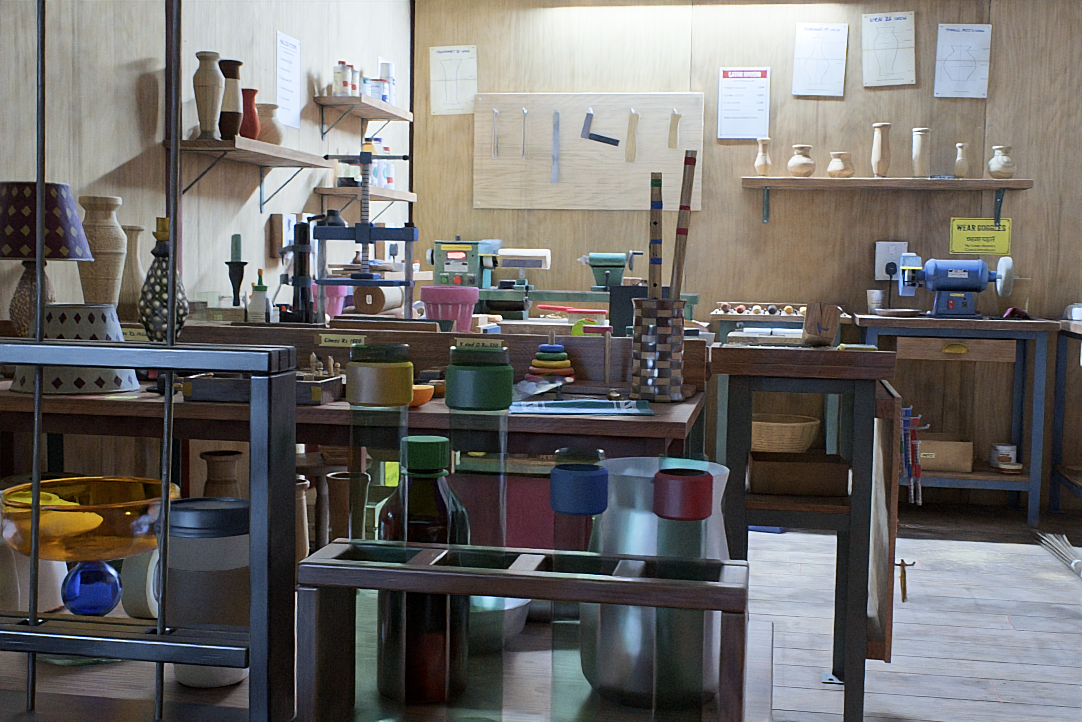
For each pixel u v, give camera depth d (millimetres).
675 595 635
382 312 3959
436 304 3211
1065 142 5493
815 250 5696
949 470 5274
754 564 4458
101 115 3277
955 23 5533
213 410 2214
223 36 3970
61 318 2331
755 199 5723
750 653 887
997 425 5619
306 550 3279
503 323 5416
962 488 5662
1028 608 3947
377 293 3948
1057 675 3300
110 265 2989
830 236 5681
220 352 666
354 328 2863
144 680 808
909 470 2874
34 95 2982
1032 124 5510
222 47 3965
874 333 5212
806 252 5703
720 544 781
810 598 4017
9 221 2537
